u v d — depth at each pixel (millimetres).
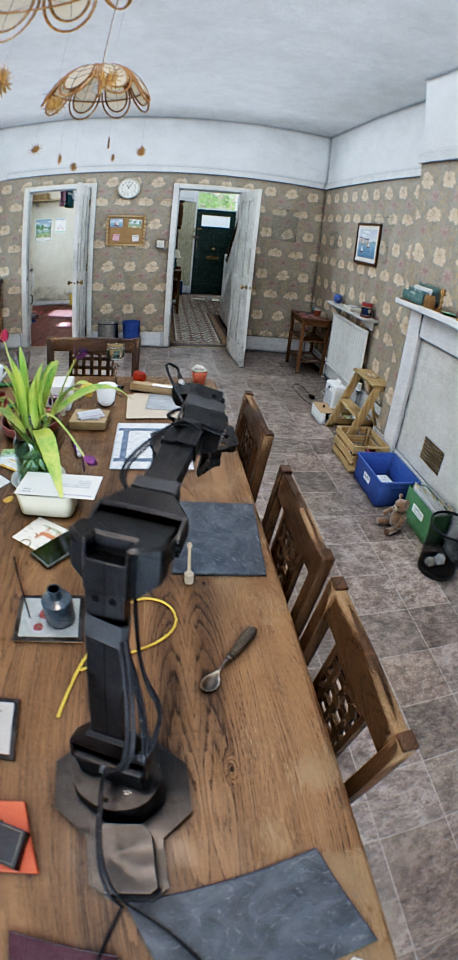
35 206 6825
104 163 4154
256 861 445
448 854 878
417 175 2735
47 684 683
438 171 2159
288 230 4894
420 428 2680
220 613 893
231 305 5181
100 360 2212
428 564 2187
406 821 1026
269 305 5355
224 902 376
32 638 760
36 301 7777
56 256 7422
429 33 1261
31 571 926
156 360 4910
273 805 535
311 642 892
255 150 4322
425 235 2446
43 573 926
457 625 1841
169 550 415
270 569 1027
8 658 712
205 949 295
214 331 6443
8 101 2695
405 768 1218
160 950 285
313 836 485
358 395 4125
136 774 444
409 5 1016
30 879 354
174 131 4075
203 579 977
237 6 1362
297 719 683
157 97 3202
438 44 1360
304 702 715
